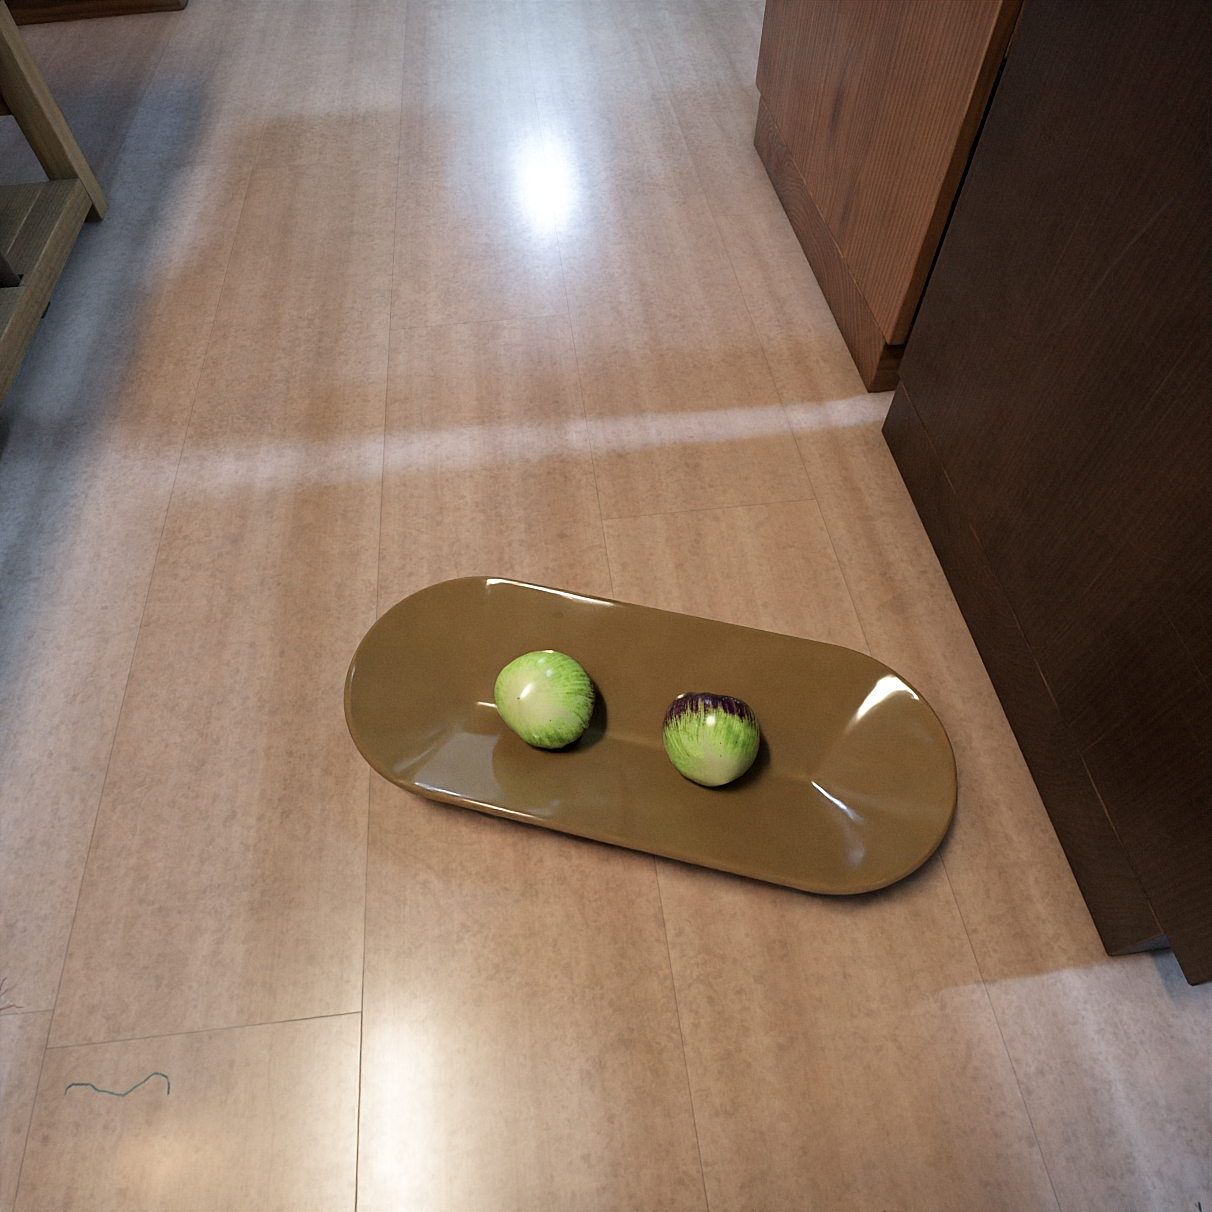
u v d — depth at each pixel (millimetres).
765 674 718
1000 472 715
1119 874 608
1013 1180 551
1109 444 571
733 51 1548
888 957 635
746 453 942
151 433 971
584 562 855
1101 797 623
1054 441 633
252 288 1132
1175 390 504
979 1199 545
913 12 777
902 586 834
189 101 1458
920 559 854
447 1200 549
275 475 930
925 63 767
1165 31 475
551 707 662
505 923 653
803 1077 589
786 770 705
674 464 933
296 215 1236
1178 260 490
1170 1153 557
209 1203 549
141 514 899
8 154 1363
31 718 759
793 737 708
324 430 970
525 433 963
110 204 1264
